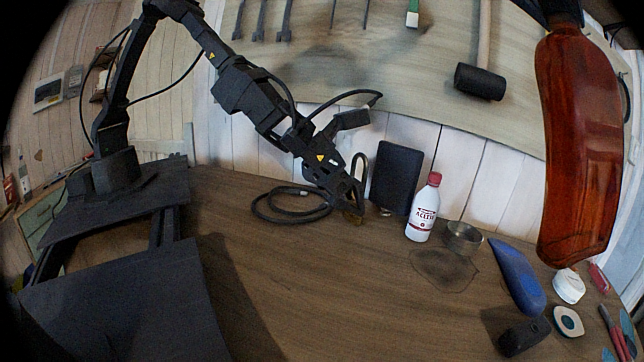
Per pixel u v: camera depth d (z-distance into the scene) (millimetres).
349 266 276
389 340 182
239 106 240
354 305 220
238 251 271
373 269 276
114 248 206
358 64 354
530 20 172
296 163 517
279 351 160
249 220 343
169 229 223
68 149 523
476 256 322
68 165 557
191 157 635
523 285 227
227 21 357
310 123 292
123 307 105
